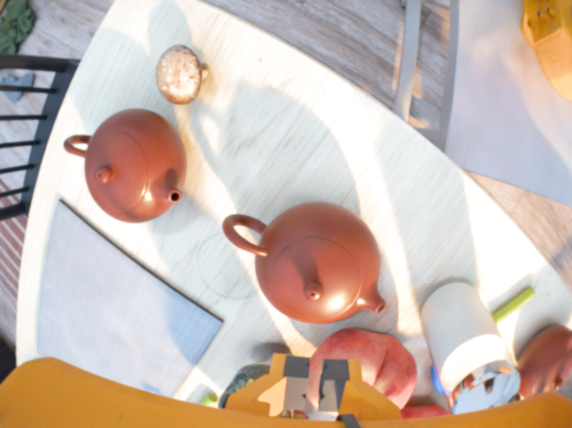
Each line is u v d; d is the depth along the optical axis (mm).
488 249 262
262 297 309
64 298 355
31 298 381
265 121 269
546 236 912
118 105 287
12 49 1032
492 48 326
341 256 223
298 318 245
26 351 428
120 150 228
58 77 592
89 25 1000
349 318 300
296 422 84
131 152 229
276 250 234
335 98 256
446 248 269
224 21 252
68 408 72
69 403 74
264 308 312
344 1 860
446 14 807
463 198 256
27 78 1061
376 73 906
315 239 225
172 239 310
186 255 312
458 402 164
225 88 268
